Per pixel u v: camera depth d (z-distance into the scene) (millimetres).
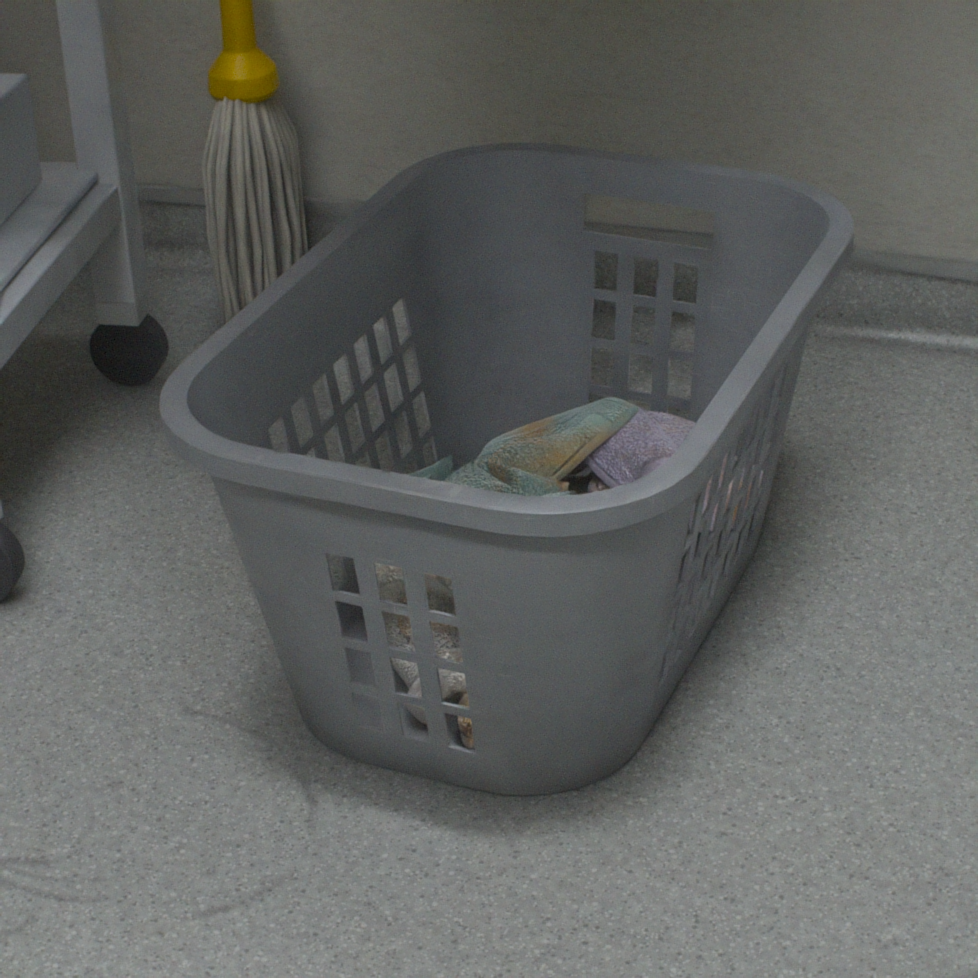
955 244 1975
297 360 1569
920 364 1994
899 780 1497
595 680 1427
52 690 1623
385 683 1467
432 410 1767
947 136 1919
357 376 1651
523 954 1370
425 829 1475
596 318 2092
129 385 2015
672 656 1539
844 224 1611
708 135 1990
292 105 2102
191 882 1438
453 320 1780
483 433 1830
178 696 1611
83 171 1887
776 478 1835
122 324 1972
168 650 1661
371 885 1430
